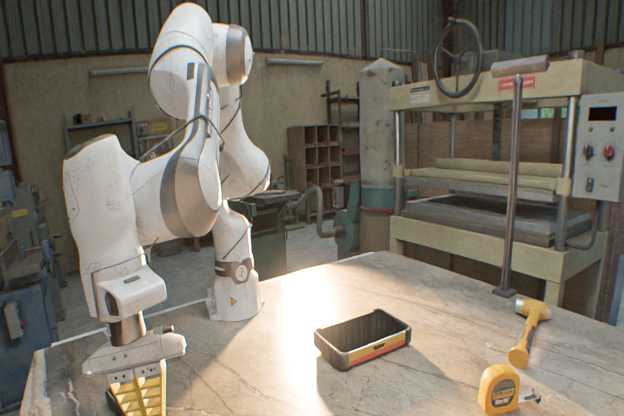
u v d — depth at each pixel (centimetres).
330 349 85.1
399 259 154.0
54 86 472.7
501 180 185.8
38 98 465.3
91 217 42.5
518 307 97.7
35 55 458.4
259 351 94.9
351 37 718.1
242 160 99.6
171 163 47.0
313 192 345.1
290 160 668.0
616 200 133.6
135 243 47.1
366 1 706.7
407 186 354.9
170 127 569.5
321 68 687.5
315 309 115.2
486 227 194.4
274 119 661.3
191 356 95.1
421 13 800.5
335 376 82.1
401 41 786.5
